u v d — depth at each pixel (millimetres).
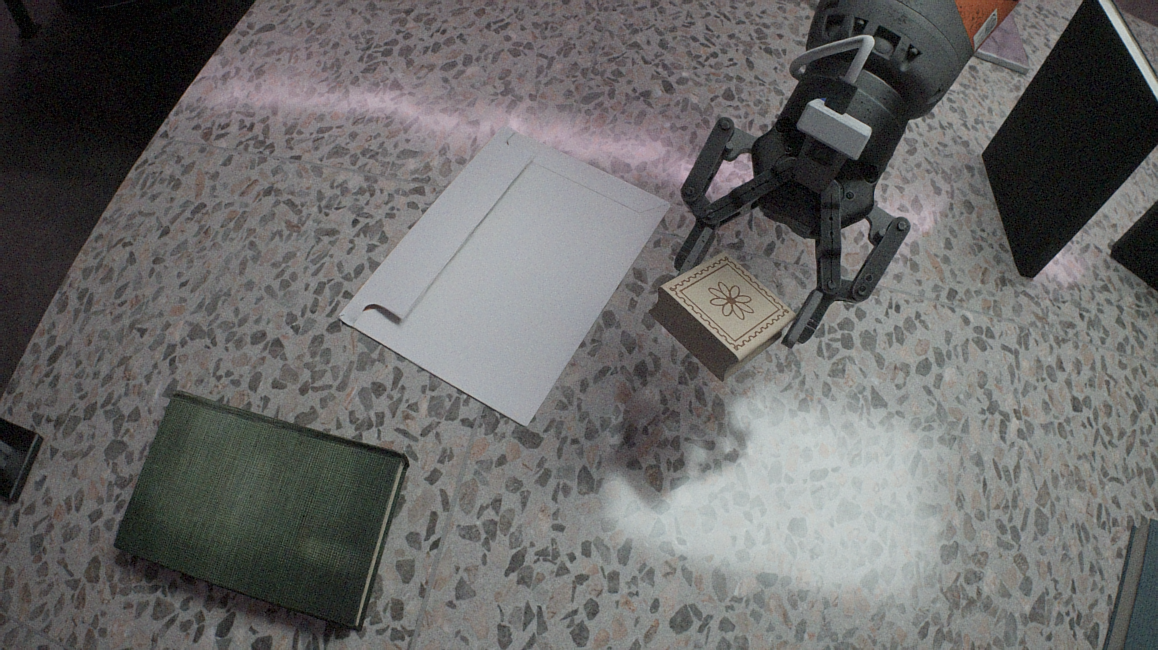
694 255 438
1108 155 512
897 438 558
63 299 555
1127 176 508
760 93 736
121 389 521
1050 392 590
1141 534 512
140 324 550
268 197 622
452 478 515
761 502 525
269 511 460
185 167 634
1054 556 515
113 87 1659
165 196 616
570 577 488
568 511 511
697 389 565
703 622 479
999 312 627
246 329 557
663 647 469
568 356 568
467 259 603
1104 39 505
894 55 385
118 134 1579
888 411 569
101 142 1564
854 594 495
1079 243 683
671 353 578
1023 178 643
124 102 1633
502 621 470
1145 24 957
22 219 1437
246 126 663
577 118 694
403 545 489
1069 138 566
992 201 696
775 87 743
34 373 518
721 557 503
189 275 577
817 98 406
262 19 745
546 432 538
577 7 782
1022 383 592
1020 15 892
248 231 603
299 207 619
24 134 1567
